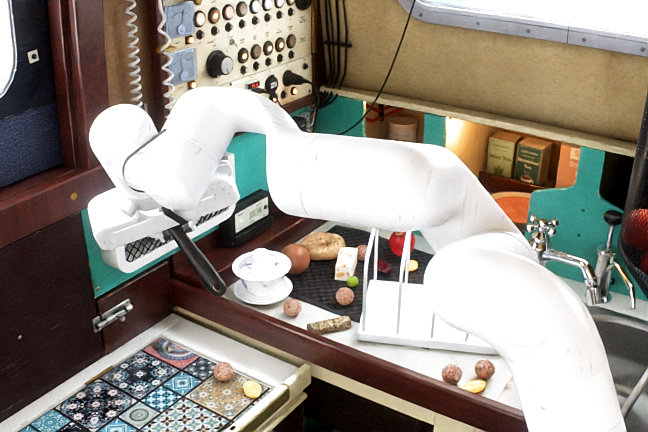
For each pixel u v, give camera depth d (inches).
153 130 31.58
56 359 44.67
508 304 22.67
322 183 26.54
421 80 57.43
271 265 51.29
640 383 47.38
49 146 42.69
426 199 25.36
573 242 53.99
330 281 55.00
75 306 45.06
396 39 56.74
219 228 56.38
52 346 44.14
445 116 56.39
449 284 23.42
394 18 55.80
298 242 60.98
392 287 52.76
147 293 50.60
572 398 22.76
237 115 31.40
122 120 31.10
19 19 38.50
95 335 47.19
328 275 55.82
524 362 23.37
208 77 50.23
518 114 54.07
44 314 43.00
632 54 46.67
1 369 41.04
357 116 61.06
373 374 44.31
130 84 45.17
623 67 47.45
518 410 39.66
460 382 44.16
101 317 47.29
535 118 53.44
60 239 42.73
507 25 50.61
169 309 53.06
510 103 53.95
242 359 48.64
